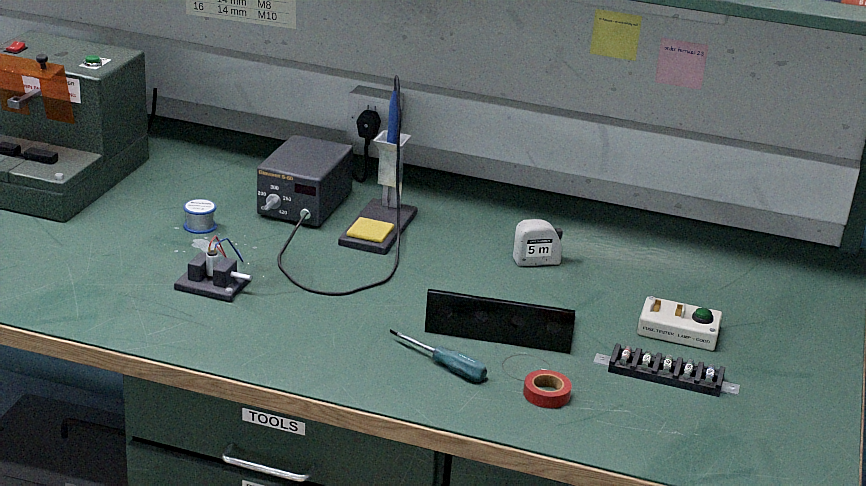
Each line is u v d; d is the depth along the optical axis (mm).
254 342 1777
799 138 2082
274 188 2070
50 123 2117
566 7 2105
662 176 2142
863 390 1781
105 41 2357
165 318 1816
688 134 2117
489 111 2186
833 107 2044
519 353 1797
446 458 1705
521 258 2007
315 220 2073
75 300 1843
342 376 1718
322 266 1977
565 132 2161
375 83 2229
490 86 2204
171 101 2411
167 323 1805
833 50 2007
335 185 2113
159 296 1867
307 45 2276
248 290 1899
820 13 1759
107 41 2355
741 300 1971
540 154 2192
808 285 2027
